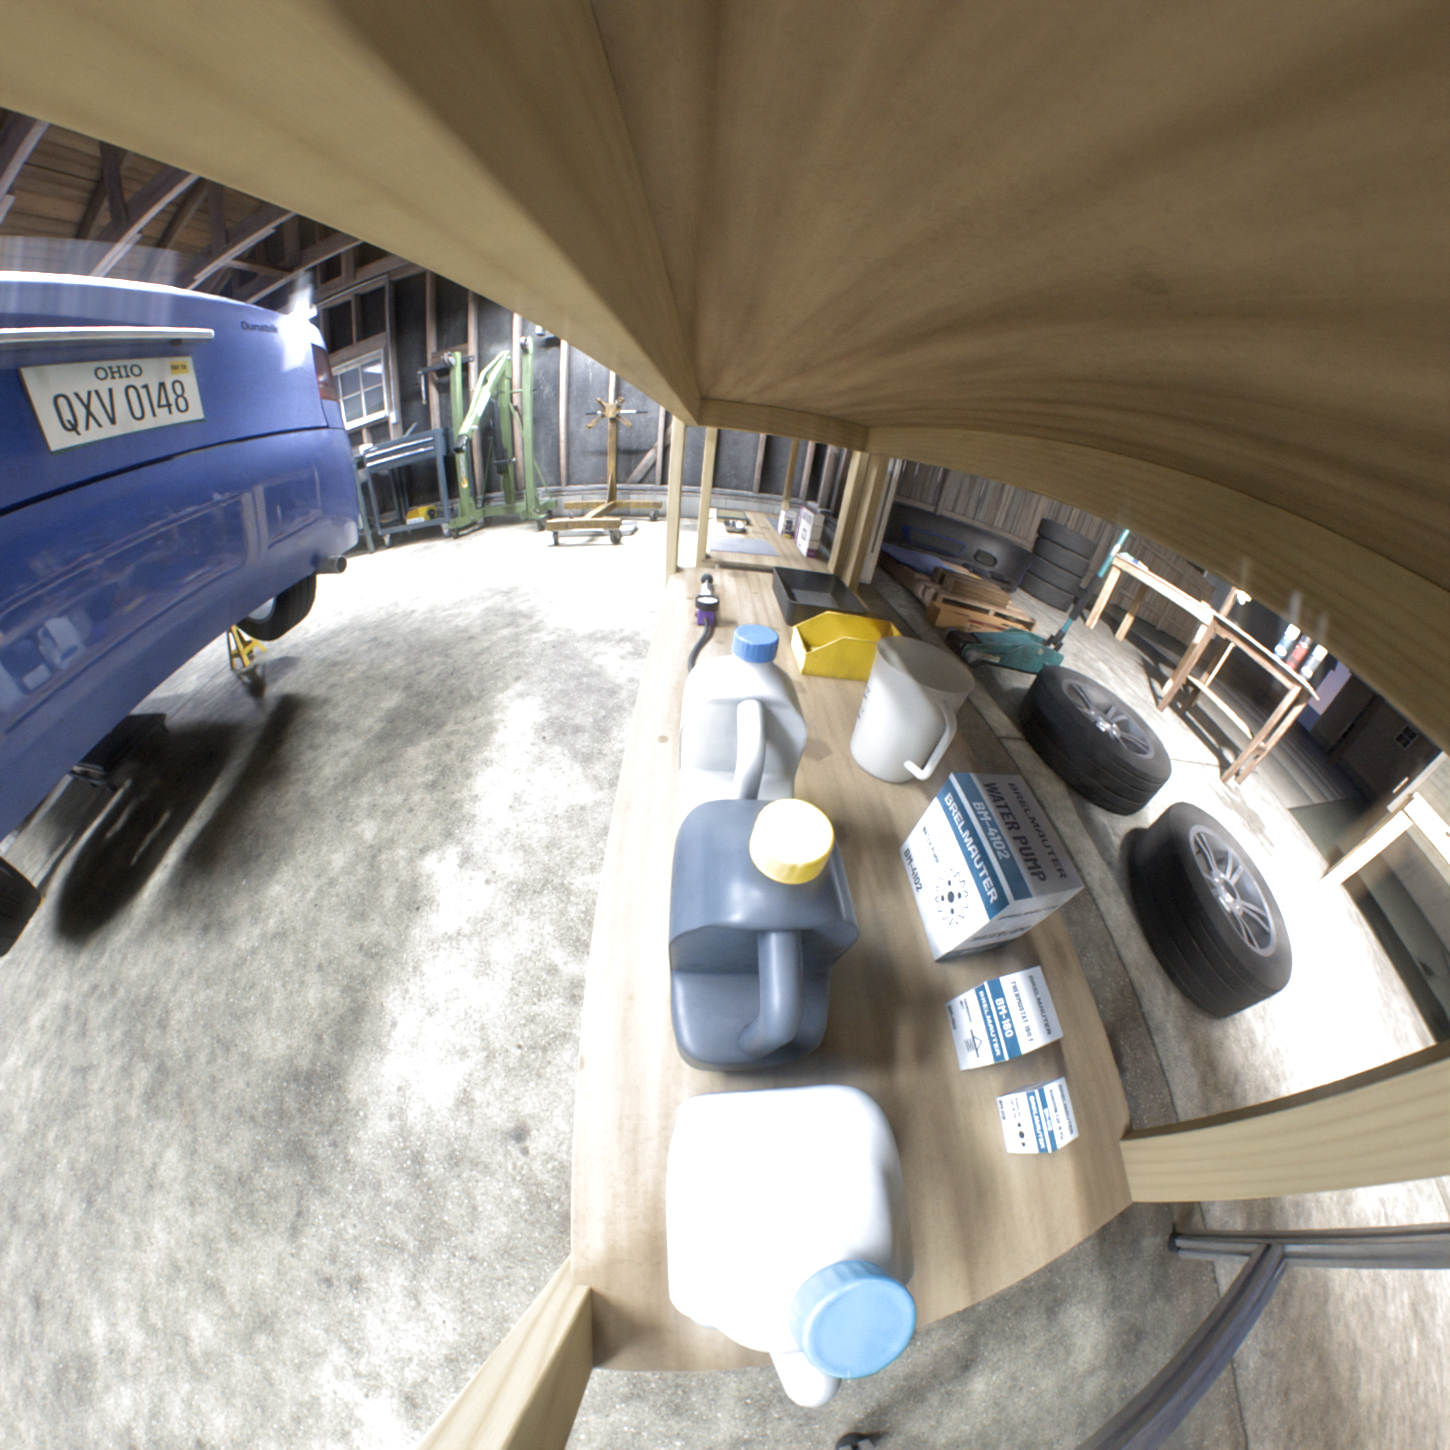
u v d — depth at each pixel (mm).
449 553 2075
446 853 643
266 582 482
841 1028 355
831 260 124
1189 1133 139
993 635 1540
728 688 332
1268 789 1390
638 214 73
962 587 1843
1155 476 221
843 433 974
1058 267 60
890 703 540
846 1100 153
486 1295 166
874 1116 144
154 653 233
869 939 433
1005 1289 184
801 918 190
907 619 1776
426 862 620
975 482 4486
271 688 926
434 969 488
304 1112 247
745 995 257
